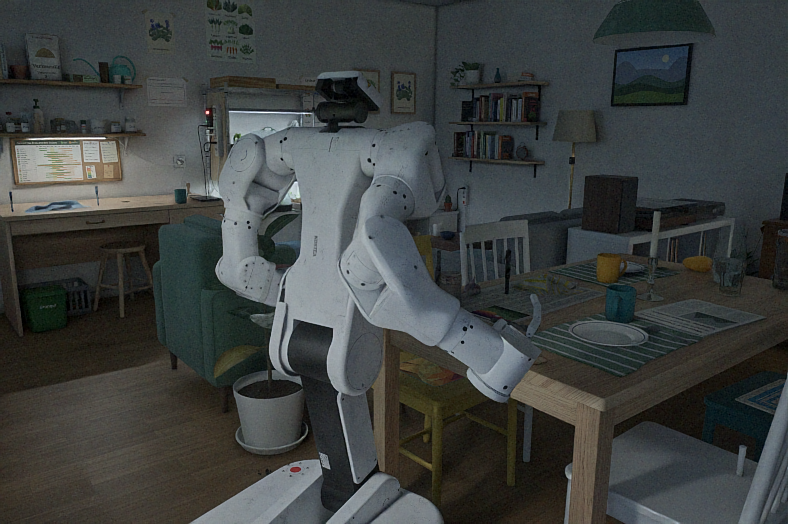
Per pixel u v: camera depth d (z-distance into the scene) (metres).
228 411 2.894
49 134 4.168
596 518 1.396
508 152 5.648
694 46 4.338
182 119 4.890
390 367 1.945
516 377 1.027
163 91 4.765
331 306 1.347
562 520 2.116
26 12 4.140
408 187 1.110
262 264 1.478
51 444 2.584
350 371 1.332
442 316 0.995
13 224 3.729
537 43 5.360
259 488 1.620
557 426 2.777
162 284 3.166
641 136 4.727
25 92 4.213
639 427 1.802
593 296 2.068
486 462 2.475
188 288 2.877
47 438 2.633
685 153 4.481
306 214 1.373
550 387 1.400
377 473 1.560
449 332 1.006
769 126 4.033
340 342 1.313
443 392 2.027
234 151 1.456
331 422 1.444
